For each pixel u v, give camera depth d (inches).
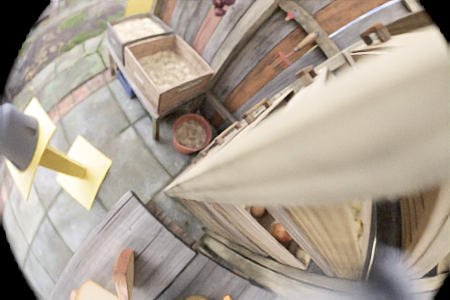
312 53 18.18
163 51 27.72
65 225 15.88
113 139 32.45
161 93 21.07
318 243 6.17
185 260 9.48
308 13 12.72
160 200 37.45
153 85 20.09
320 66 15.75
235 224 12.68
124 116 35.66
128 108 36.80
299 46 16.99
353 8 6.85
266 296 12.30
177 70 29.13
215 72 30.75
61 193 17.67
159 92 20.53
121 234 7.32
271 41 20.88
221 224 18.85
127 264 4.89
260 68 26.70
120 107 35.16
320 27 12.97
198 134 42.17
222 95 38.57
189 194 8.78
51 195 14.48
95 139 28.63
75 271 3.13
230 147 3.52
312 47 17.35
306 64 20.43
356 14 7.40
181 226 38.75
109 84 32.82
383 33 2.29
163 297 7.06
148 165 37.81
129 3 18.54
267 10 14.76
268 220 14.44
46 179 13.86
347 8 7.62
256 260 18.54
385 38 2.42
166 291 7.49
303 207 4.99
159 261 8.29
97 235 6.01
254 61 26.21
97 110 29.70
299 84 20.03
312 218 5.07
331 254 6.14
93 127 28.48
